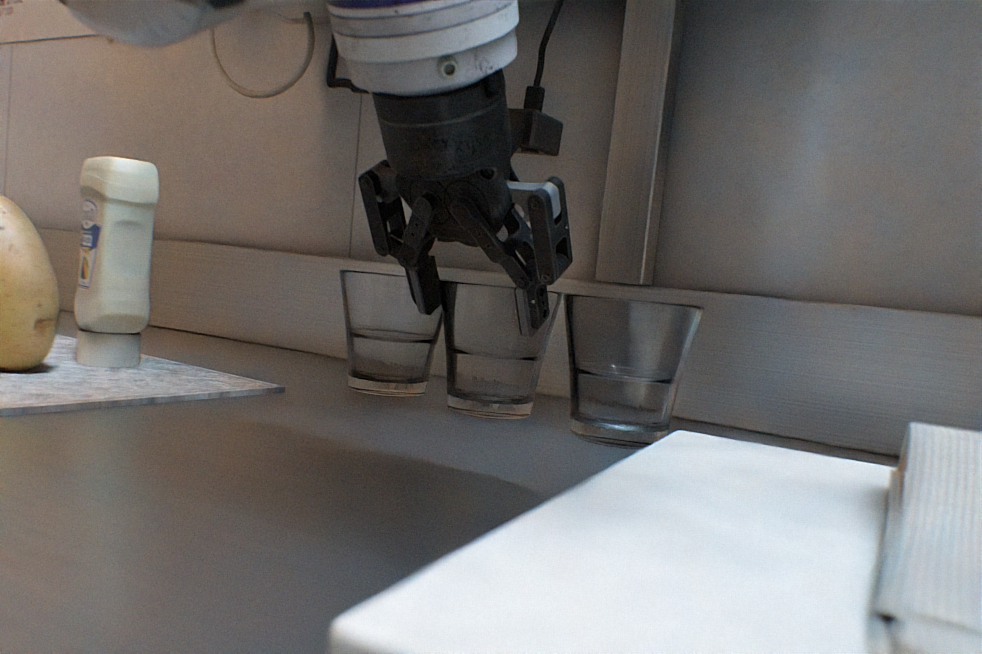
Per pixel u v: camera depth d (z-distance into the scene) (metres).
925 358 0.539
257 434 0.427
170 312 0.907
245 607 0.219
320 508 0.311
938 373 0.536
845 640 0.187
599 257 0.643
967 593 0.211
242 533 0.276
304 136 0.834
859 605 0.211
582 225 0.682
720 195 0.625
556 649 0.168
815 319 0.572
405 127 0.435
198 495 0.313
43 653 0.185
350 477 0.359
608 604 0.194
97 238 0.553
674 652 0.172
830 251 0.587
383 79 0.413
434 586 0.194
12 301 0.495
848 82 0.580
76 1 0.288
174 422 0.438
